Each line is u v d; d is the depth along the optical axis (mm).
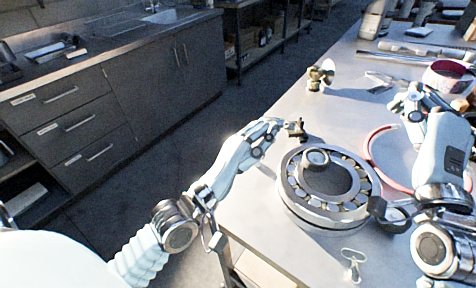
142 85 1614
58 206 1455
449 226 282
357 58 1081
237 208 521
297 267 418
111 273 124
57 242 115
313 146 553
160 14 2027
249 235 471
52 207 1446
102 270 117
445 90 802
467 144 322
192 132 2107
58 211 1516
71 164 1406
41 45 1512
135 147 1766
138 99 1629
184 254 1274
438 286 263
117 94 1485
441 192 294
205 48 2000
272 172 593
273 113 793
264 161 625
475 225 283
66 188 1453
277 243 454
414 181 328
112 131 1554
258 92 2569
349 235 455
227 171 388
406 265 407
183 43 1743
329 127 713
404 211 438
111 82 1423
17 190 1577
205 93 2229
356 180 468
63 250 109
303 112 784
